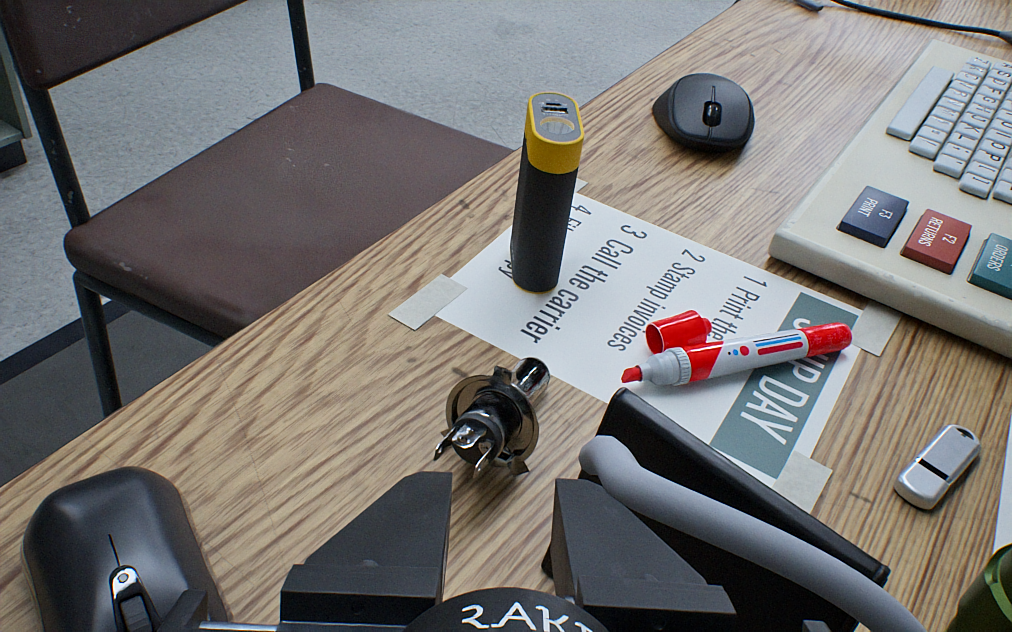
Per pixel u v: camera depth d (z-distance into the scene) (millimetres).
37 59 764
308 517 348
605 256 499
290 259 867
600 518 253
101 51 818
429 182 998
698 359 416
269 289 830
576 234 513
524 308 457
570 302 465
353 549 227
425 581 201
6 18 741
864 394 434
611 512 257
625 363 433
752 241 526
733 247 519
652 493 89
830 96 688
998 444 417
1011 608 204
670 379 413
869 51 764
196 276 834
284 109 1090
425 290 460
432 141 1068
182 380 397
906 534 371
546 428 396
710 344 424
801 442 404
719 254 512
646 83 676
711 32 764
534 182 425
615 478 90
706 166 589
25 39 751
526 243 449
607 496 268
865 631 334
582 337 444
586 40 2546
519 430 367
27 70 767
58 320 1467
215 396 392
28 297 1502
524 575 338
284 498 354
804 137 633
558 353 433
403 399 401
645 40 2586
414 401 400
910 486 380
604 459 94
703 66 709
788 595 276
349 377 408
